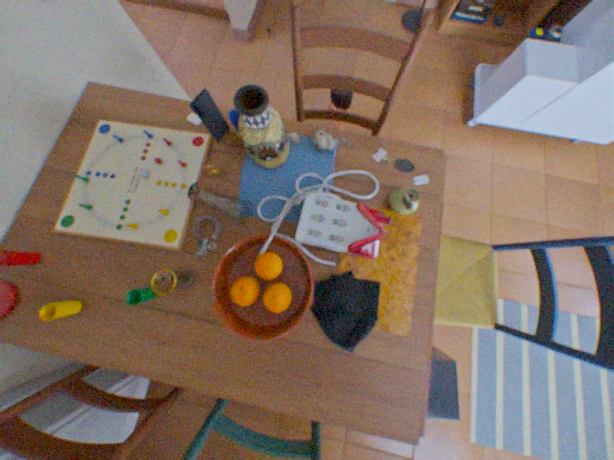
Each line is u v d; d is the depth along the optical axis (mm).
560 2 1427
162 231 576
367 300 546
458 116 1551
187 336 531
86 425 760
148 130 642
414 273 565
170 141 628
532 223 1380
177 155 625
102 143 632
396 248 579
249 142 488
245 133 472
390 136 1512
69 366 821
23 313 541
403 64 602
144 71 886
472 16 1585
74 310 528
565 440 1121
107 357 520
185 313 543
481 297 857
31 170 614
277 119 479
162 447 1108
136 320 539
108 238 571
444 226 1372
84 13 657
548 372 1190
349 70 1633
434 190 619
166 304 547
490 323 832
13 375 672
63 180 619
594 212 1399
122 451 485
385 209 603
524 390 1170
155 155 624
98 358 519
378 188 619
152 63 914
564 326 1243
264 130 466
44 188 613
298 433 1125
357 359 522
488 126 1534
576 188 1435
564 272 1314
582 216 1393
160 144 632
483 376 1184
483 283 868
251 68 1632
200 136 639
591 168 1467
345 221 493
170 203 593
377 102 1572
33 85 583
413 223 594
